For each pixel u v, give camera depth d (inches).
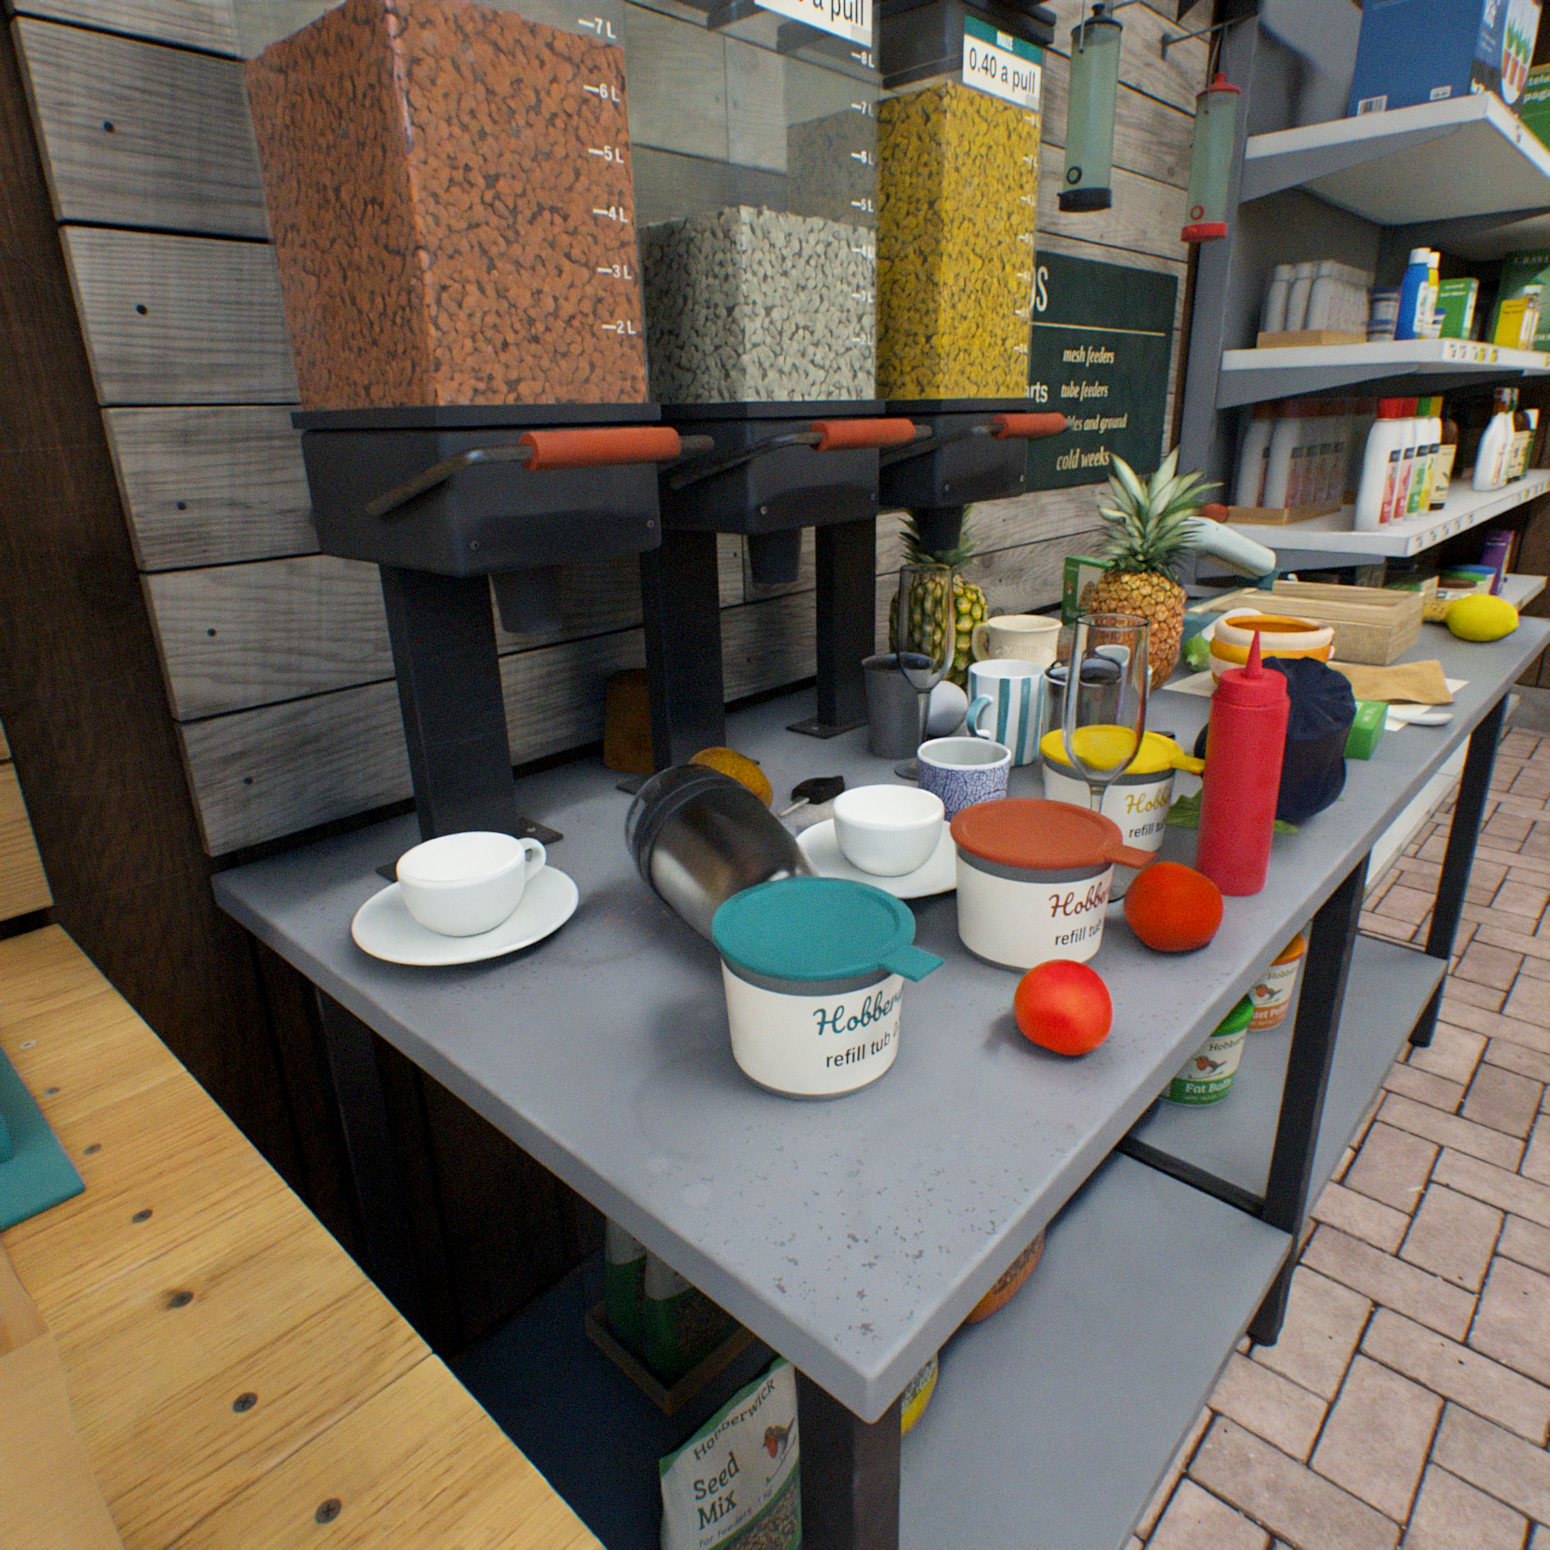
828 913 23.25
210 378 30.43
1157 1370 43.47
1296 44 81.64
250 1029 36.39
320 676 34.71
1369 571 107.40
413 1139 42.62
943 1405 42.18
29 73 25.98
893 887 31.07
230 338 30.60
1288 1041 65.51
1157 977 26.51
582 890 32.20
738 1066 23.33
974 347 38.38
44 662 29.54
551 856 34.76
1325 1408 50.02
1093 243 66.87
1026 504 66.85
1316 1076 47.41
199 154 29.00
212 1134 21.53
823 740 46.27
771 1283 17.49
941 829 31.73
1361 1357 52.60
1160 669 50.38
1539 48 130.41
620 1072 23.22
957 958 27.67
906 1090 22.36
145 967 33.33
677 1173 20.08
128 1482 14.47
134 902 32.67
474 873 30.85
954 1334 45.40
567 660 42.25
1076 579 65.95
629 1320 44.21
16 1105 22.30
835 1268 17.76
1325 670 31.32
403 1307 39.91
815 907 23.55
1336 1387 51.09
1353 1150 67.32
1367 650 56.99
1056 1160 20.17
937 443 37.23
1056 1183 19.92
